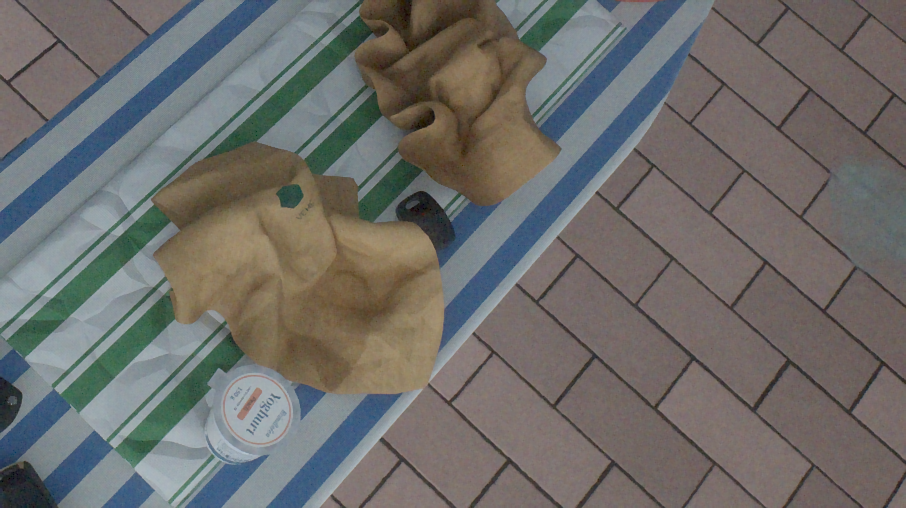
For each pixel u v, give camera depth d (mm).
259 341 1271
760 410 2372
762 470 2325
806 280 2500
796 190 2581
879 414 2410
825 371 2427
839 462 2357
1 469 1205
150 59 1423
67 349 1272
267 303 1270
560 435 2288
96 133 1376
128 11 2492
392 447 2228
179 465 1245
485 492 2223
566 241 2447
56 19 2458
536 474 2252
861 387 2426
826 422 2385
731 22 2724
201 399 1275
